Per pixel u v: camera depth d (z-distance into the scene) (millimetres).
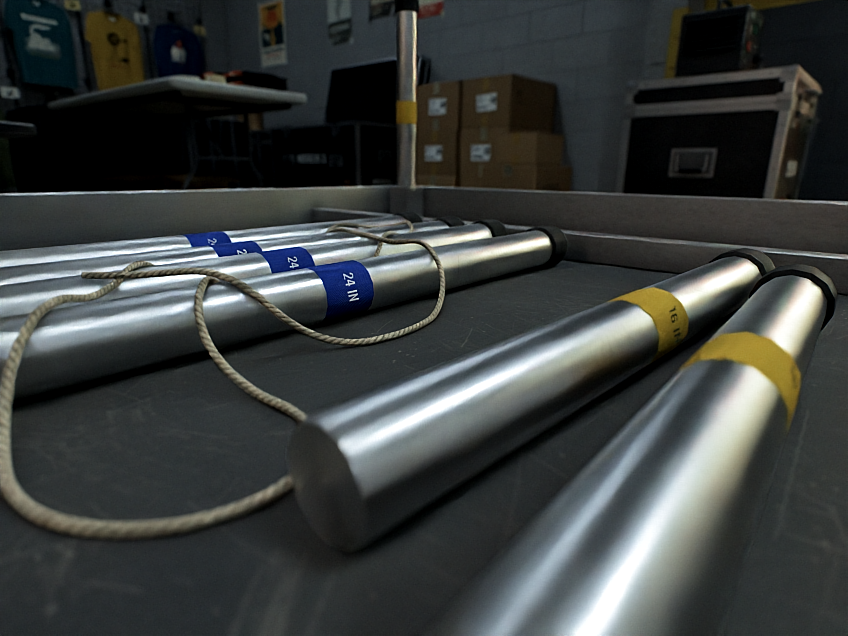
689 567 96
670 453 124
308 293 322
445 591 131
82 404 232
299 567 139
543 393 186
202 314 263
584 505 107
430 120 3737
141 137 4015
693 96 1990
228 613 125
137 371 262
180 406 231
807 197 2885
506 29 3856
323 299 330
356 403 150
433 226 617
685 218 743
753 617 125
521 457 193
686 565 96
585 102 3578
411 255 401
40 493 169
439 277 413
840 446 204
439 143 3717
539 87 3520
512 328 349
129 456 191
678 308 279
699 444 129
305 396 242
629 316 248
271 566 139
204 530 153
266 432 209
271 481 176
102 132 3518
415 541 149
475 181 3581
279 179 4662
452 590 132
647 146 2131
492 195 946
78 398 238
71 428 211
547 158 2891
